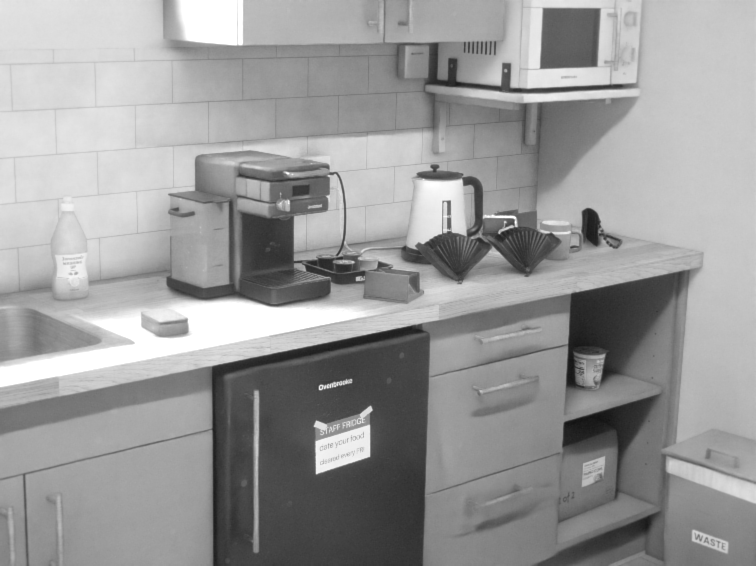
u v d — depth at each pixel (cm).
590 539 357.7
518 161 385.0
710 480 315.8
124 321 265.5
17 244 285.6
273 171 273.6
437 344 295.1
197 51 306.3
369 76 341.8
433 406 298.0
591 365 353.5
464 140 368.9
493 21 323.8
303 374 265.6
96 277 300.0
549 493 331.7
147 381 246.0
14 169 281.9
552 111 384.4
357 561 285.7
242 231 285.9
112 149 296.5
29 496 234.1
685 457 319.8
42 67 281.7
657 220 360.1
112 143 296.2
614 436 366.5
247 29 276.9
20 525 234.0
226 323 265.8
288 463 267.4
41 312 271.4
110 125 295.0
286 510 269.4
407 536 294.6
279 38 282.7
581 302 379.7
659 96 354.2
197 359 247.7
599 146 372.5
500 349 309.3
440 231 324.9
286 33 283.6
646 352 363.7
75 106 288.5
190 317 269.8
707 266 349.4
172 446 252.5
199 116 310.0
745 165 336.3
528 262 317.9
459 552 313.3
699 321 353.7
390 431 284.9
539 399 322.2
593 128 373.3
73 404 236.5
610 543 364.2
